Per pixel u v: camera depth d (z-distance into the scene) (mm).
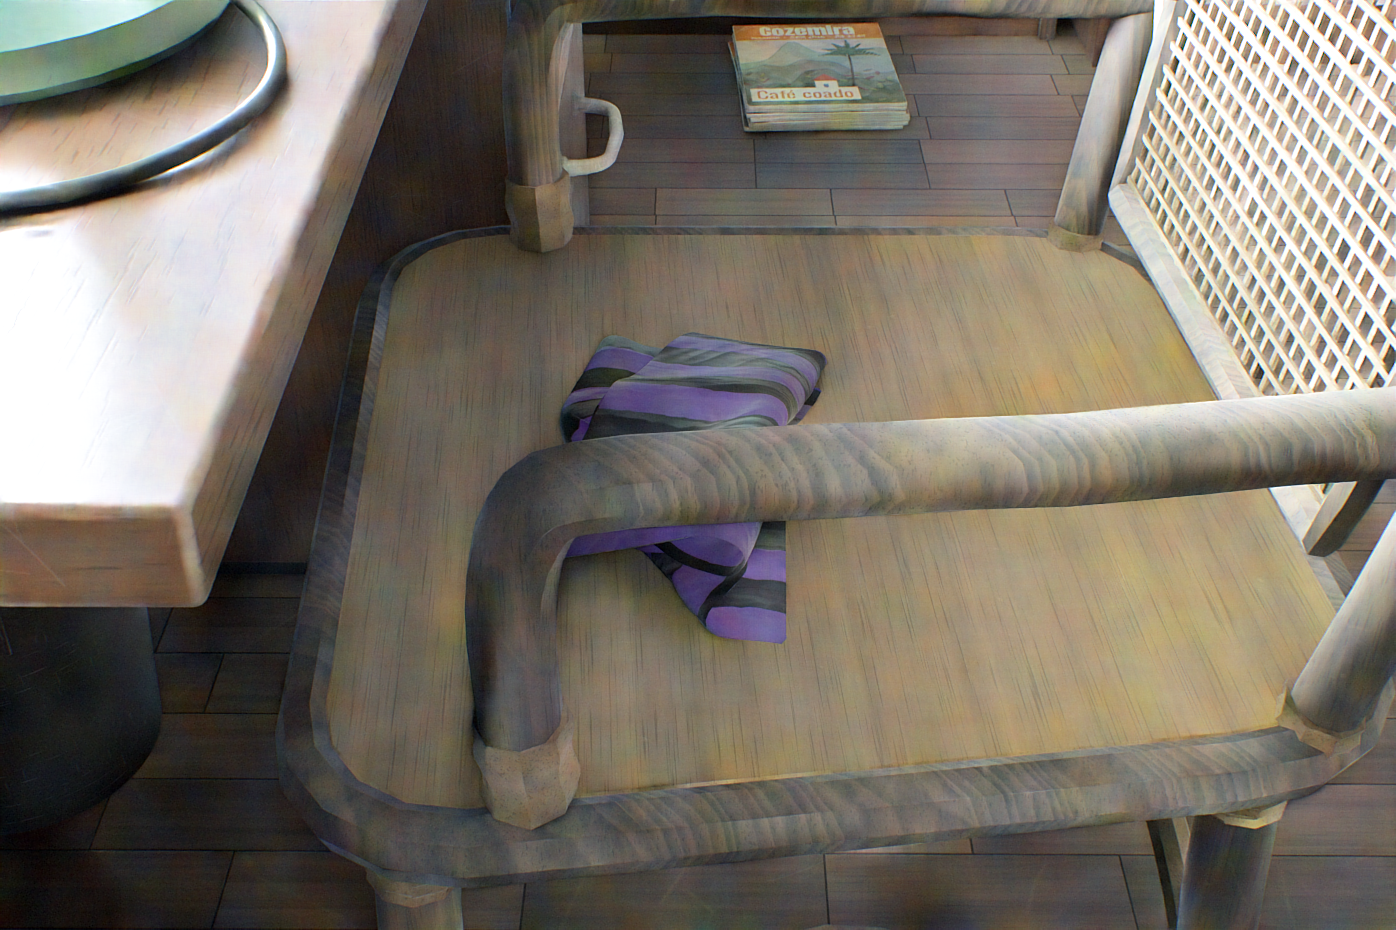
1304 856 1233
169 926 1181
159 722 1330
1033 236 1026
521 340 928
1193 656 723
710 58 2422
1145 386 892
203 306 382
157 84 481
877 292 970
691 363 856
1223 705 699
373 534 790
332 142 452
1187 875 778
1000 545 784
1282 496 724
